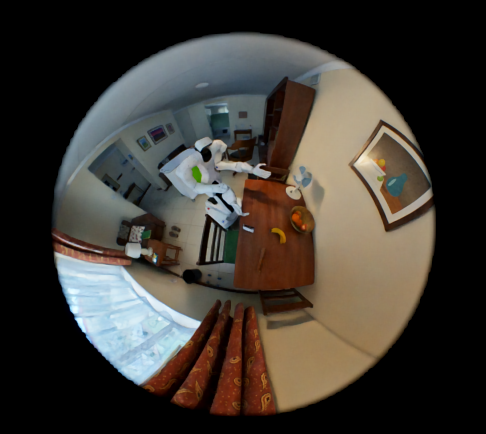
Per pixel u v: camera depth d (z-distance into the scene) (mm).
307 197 825
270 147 1106
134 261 813
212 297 815
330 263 435
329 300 314
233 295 967
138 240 953
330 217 497
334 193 438
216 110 2712
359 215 241
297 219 643
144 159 989
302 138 677
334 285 332
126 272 420
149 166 1214
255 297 946
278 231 668
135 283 397
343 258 329
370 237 163
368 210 178
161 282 720
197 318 397
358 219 249
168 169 977
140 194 1952
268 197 872
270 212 803
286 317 471
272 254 658
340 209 393
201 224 1590
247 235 724
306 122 477
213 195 899
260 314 563
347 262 290
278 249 671
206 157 518
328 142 344
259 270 533
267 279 583
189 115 1502
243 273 609
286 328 335
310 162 671
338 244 396
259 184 949
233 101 1248
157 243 925
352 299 156
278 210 810
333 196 452
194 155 423
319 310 350
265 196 877
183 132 2145
